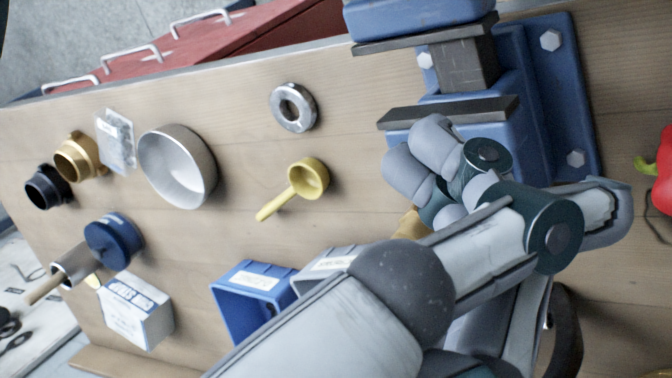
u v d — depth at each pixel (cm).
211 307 115.2
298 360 10.9
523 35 54.9
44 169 118.8
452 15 46.1
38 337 169.5
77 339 166.6
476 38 52.2
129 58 148.1
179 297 119.9
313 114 75.9
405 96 68.1
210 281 110.6
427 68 62.0
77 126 107.6
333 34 139.9
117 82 99.9
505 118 48.0
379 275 11.9
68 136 106.5
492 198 14.1
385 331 11.3
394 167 19.8
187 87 86.8
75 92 106.0
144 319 117.3
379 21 49.7
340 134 76.1
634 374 71.0
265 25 124.5
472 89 54.4
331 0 139.5
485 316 14.1
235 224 97.6
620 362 71.2
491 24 46.2
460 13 45.7
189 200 96.2
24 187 119.2
